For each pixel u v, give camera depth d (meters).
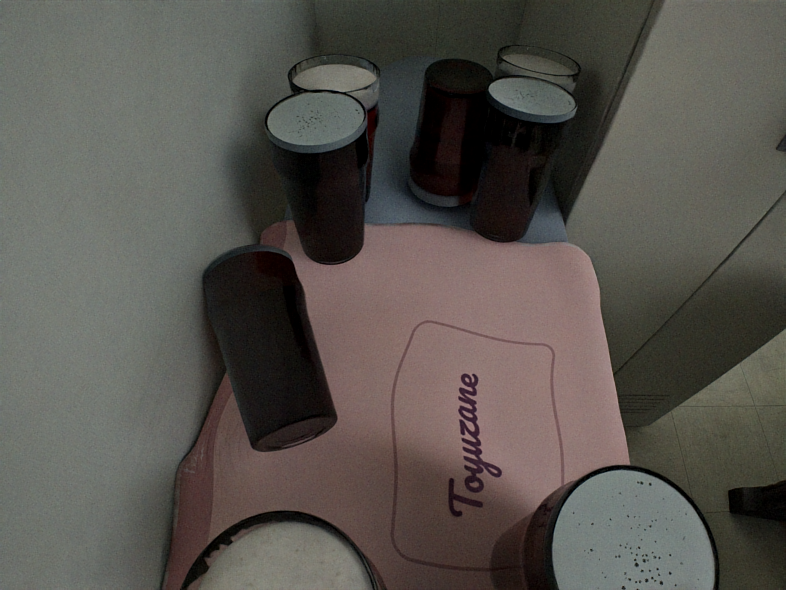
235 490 0.332
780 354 1.320
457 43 0.781
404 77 0.678
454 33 0.766
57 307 0.204
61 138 0.197
